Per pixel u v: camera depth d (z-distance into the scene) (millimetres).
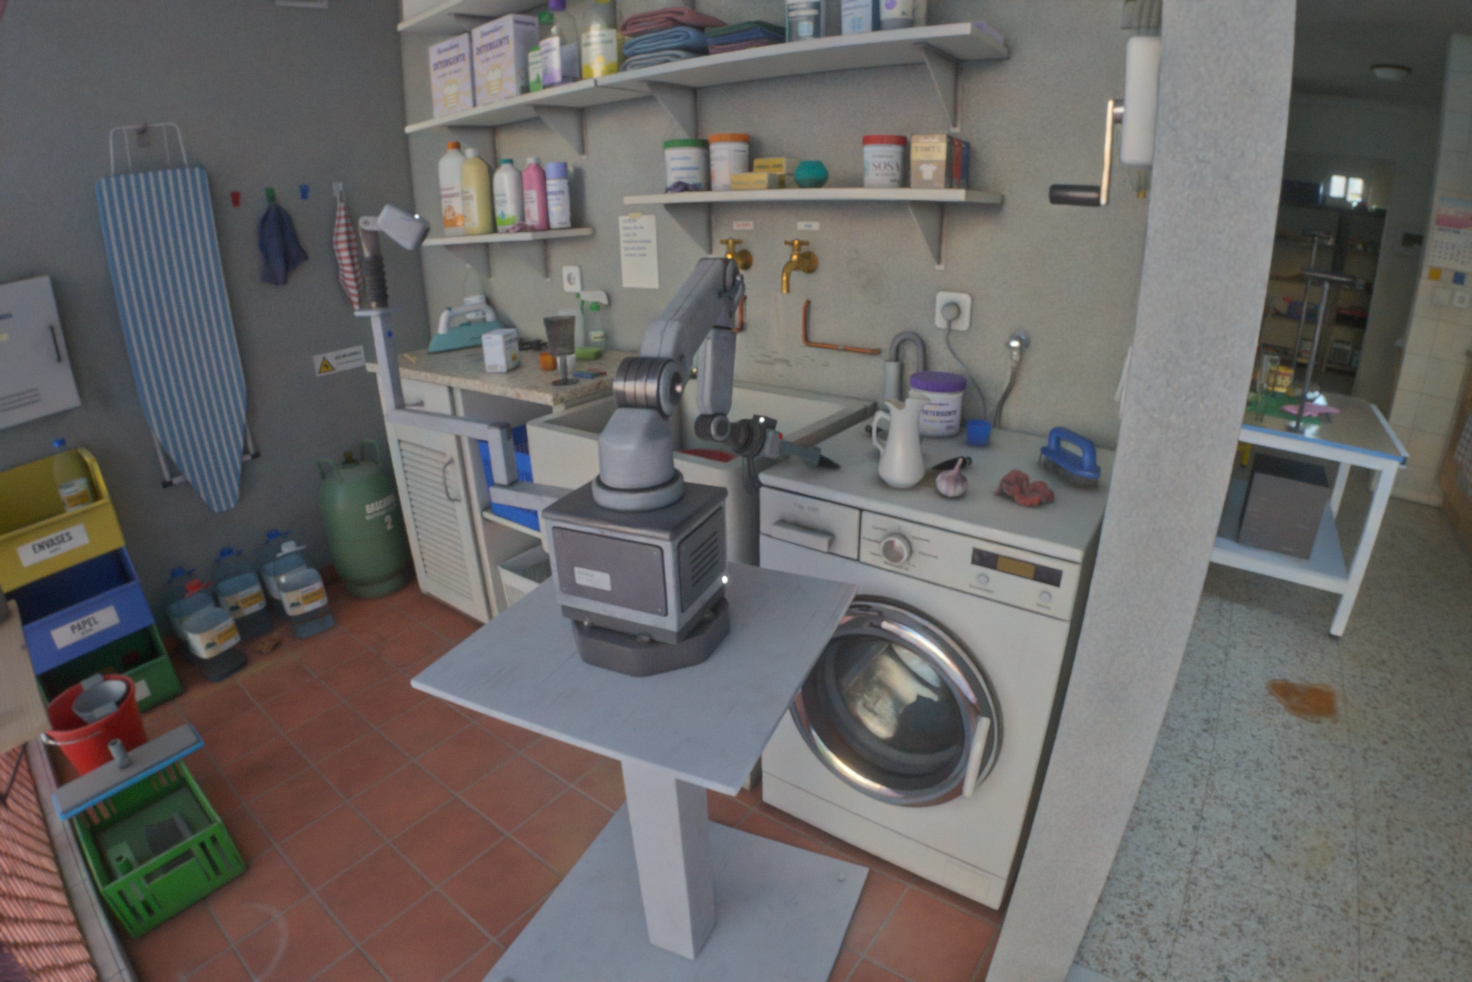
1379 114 4318
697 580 957
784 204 1754
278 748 1848
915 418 1236
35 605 1822
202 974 1189
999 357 1579
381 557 2584
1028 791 1247
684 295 1049
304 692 2092
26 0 1378
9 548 1541
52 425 1790
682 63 1496
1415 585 2557
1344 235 6377
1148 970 1236
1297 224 6645
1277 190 559
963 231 1524
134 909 1247
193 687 2083
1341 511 3287
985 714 1204
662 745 840
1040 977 1048
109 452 1957
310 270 2390
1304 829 1507
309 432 2543
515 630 1071
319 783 1735
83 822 1420
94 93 1631
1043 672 1153
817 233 1732
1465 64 2524
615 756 832
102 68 1625
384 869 1497
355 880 1461
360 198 2469
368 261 1000
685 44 1541
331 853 1526
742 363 2003
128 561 1885
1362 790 1593
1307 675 2070
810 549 1354
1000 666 1198
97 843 1454
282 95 2115
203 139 1950
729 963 1306
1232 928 1293
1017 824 1285
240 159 2070
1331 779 1646
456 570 2412
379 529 2551
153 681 1955
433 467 2277
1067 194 758
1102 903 1397
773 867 1525
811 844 1600
